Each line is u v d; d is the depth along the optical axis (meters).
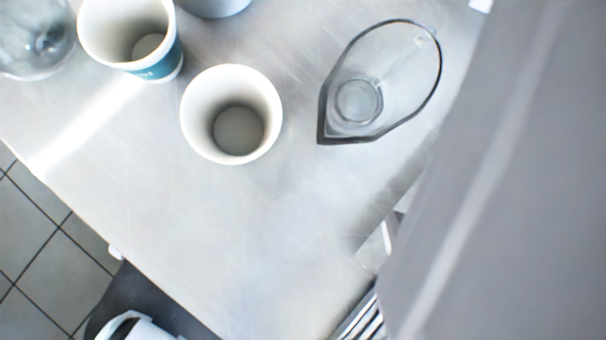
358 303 0.380
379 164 0.386
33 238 1.158
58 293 1.165
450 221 0.059
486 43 0.064
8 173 1.149
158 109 0.357
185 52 0.362
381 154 0.386
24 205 1.155
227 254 0.364
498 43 0.059
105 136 0.350
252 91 0.312
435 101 0.396
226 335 0.362
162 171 0.357
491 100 0.057
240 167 0.367
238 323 0.364
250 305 0.366
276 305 0.369
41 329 1.153
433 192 0.070
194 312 0.358
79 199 0.346
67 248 1.174
